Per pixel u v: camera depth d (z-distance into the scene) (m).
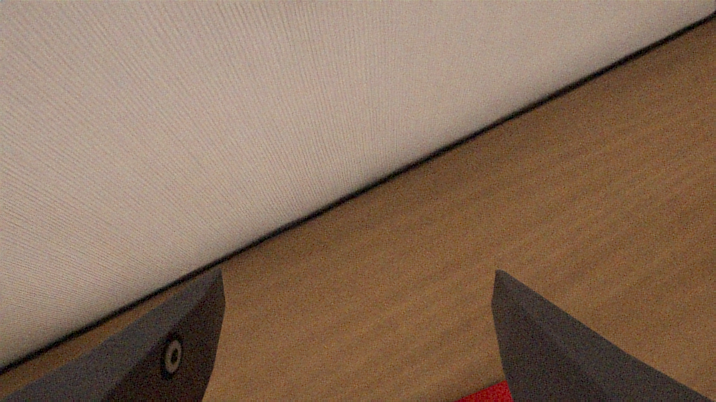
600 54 0.300
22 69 0.130
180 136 0.184
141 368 0.087
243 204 0.254
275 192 0.259
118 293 0.276
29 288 0.227
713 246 0.280
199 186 0.220
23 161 0.158
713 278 0.275
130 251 0.242
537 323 0.099
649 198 0.291
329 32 0.173
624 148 0.300
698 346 0.266
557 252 0.285
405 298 0.283
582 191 0.294
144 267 0.264
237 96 0.180
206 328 0.112
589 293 0.277
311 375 0.274
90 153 0.169
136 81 0.152
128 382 0.083
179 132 0.182
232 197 0.242
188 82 0.162
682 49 0.317
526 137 0.306
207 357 0.114
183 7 0.137
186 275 0.299
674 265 0.279
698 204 0.288
